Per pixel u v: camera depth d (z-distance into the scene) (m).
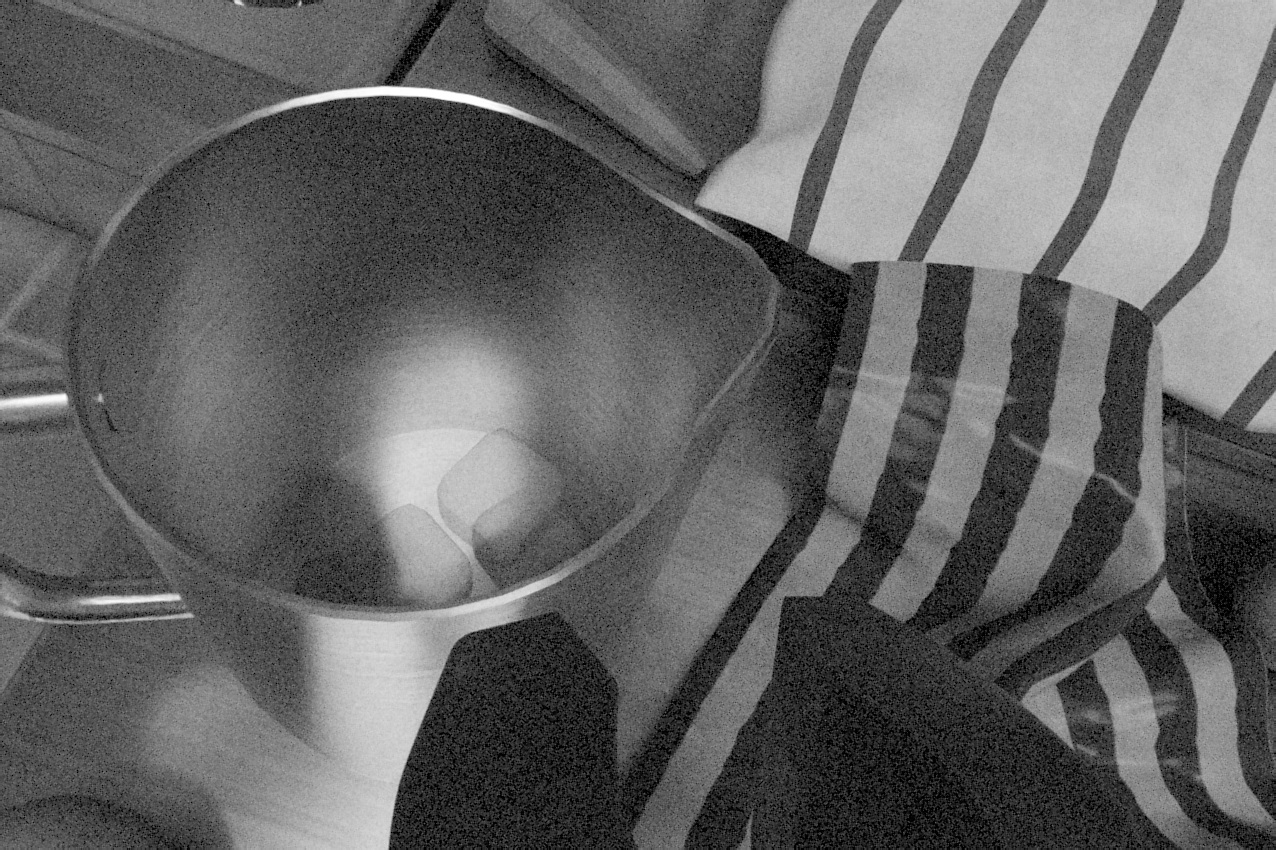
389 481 0.312
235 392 0.227
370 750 0.214
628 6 0.440
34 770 0.261
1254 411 0.316
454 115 0.179
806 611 0.140
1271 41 0.323
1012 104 0.303
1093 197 0.292
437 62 0.403
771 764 0.156
